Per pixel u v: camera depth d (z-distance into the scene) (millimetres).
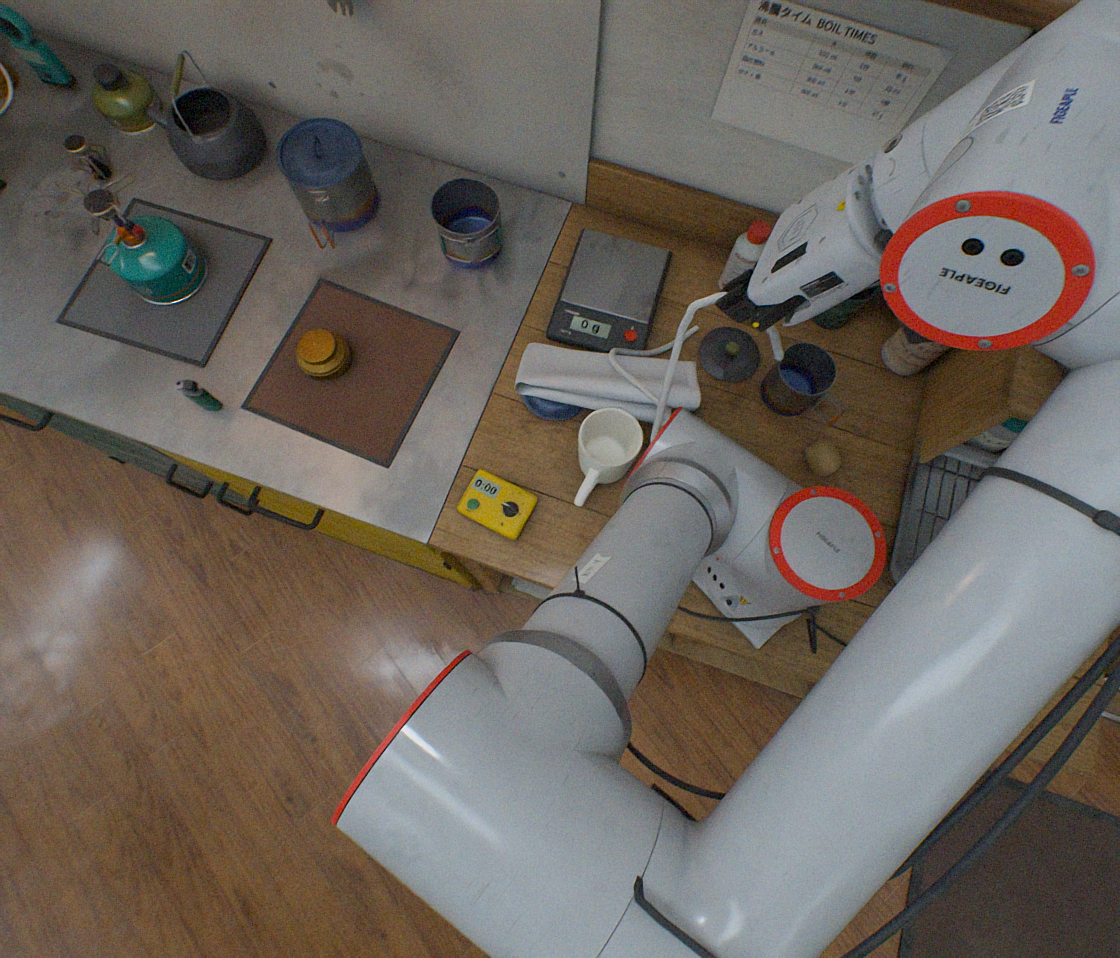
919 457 842
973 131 277
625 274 907
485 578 1314
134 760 1505
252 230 942
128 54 1007
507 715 327
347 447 846
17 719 1525
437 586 1640
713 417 875
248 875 1443
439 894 297
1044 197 230
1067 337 266
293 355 883
